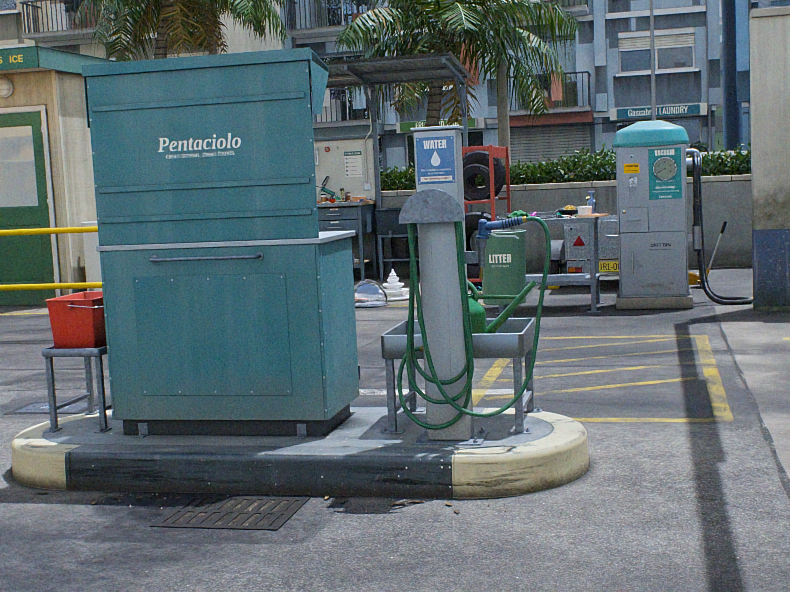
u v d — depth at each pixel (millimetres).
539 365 6531
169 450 4220
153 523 3788
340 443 4197
